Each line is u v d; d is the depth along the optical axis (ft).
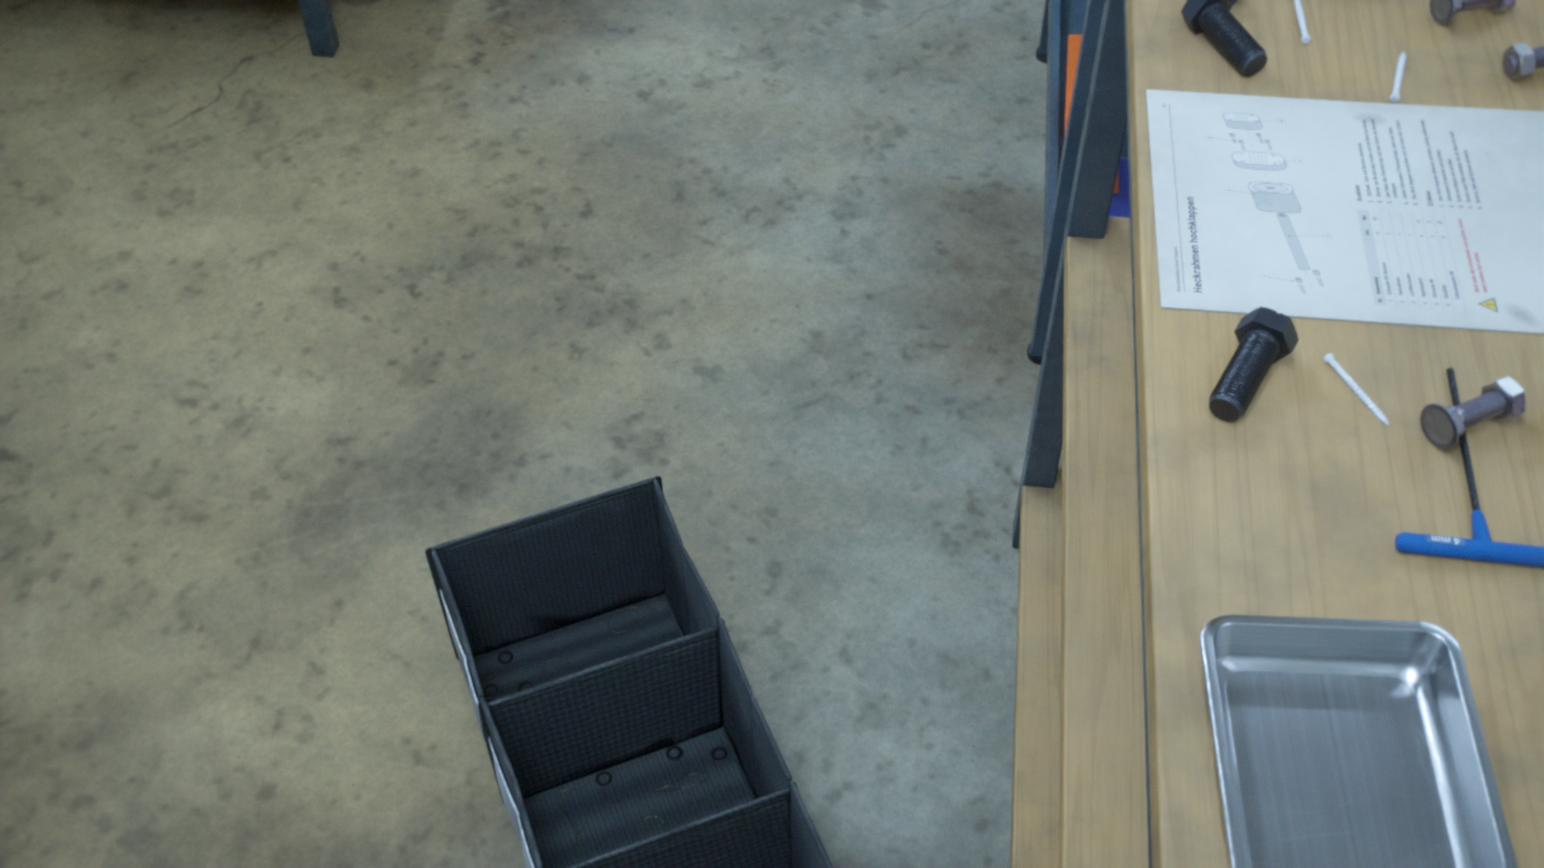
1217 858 2.490
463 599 5.772
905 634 6.108
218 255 7.440
